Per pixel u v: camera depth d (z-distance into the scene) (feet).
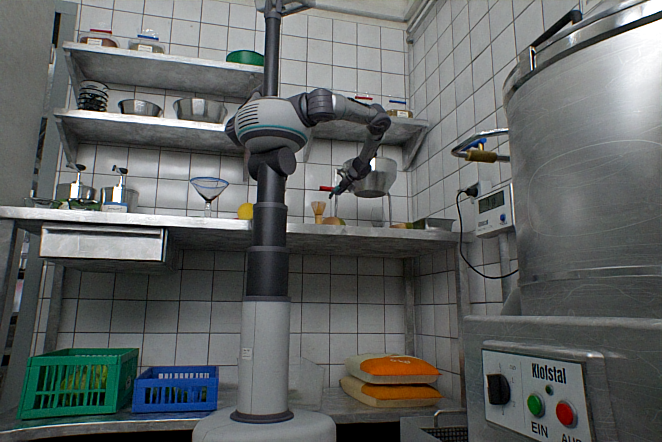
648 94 1.946
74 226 5.123
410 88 8.903
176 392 5.399
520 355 2.114
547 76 2.306
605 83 2.056
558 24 2.397
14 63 6.217
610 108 2.026
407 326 7.778
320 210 5.995
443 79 7.547
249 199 7.824
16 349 6.606
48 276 6.900
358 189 6.667
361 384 6.278
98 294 7.007
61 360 5.188
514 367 2.149
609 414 1.708
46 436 4.764
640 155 1.921
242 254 7.613
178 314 7.213
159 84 7.681
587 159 2.071
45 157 7.196
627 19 2.029
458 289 6.177
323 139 8.354
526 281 2.382
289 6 5.380
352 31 8.941
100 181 7.337
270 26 5.065
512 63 5.711
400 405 5.885
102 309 6.977
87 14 7.822
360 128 7.899
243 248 7.208
